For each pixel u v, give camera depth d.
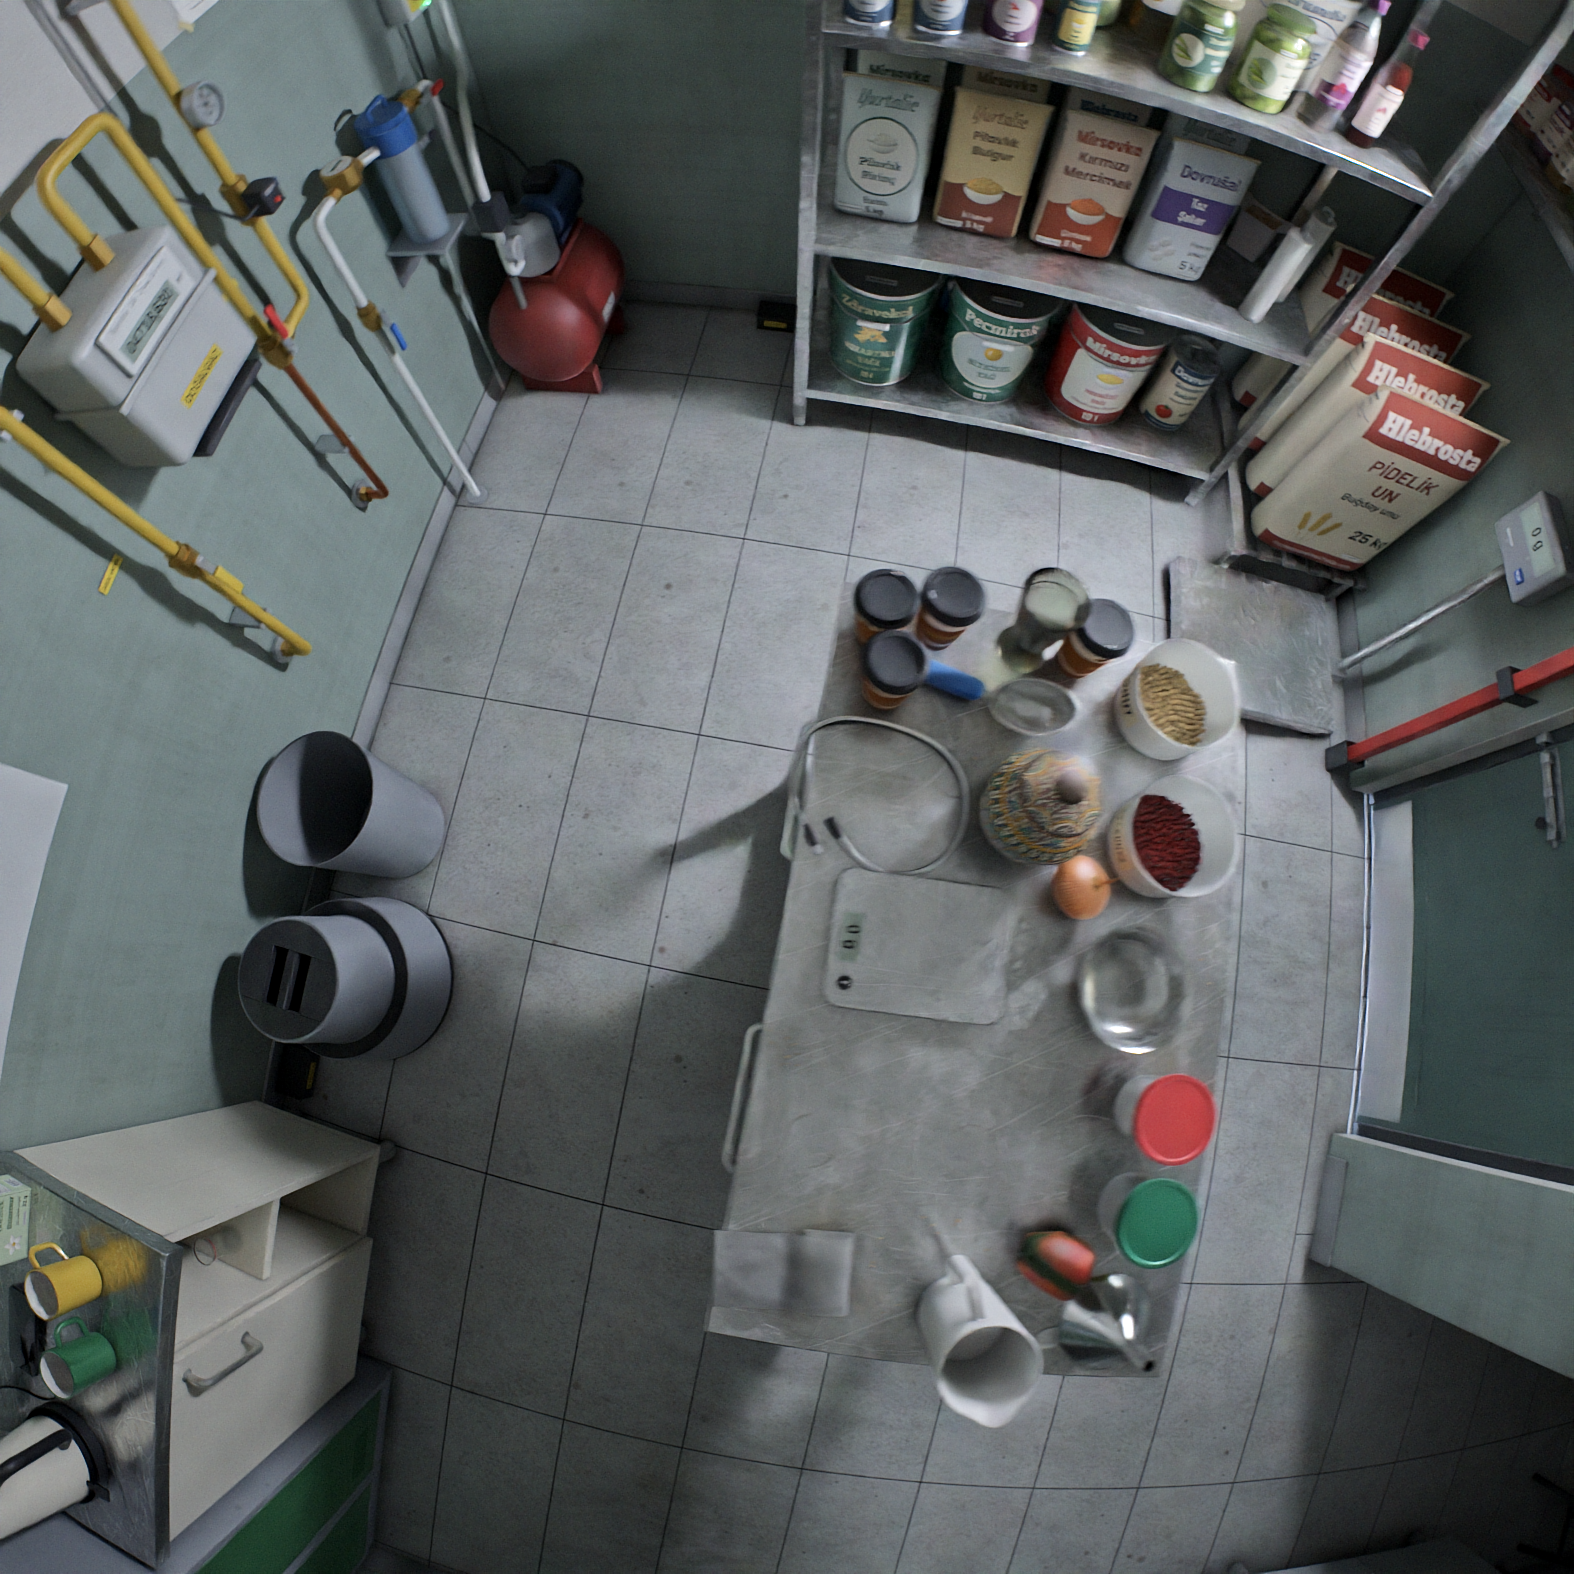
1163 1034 0.794
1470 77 0.893
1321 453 1.488
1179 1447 1.388
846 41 0.989
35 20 0.483
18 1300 0.743
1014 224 1.421
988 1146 0.810
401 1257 1.551
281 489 1.341
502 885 1.775
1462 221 1.221
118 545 0.977
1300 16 0.774
